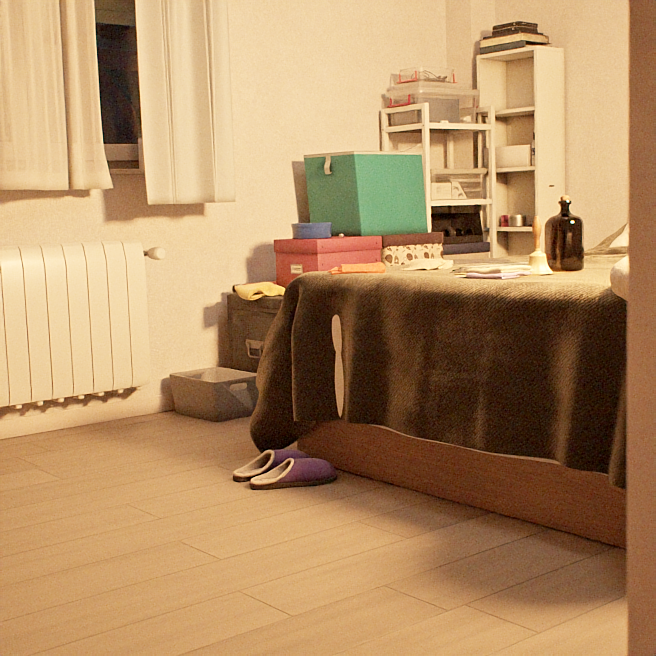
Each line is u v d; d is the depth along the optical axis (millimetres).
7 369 3687
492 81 4938
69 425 3946
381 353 2966
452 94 5069
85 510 2854
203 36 3906
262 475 3065
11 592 2253
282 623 2042
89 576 2337
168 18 3814
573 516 2508
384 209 4306
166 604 2158
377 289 2966
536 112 4643
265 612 2100
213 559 2425
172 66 3876
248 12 4330
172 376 4135
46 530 2685
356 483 3046
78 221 3917
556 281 2652
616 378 2360
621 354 2347
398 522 2663
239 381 4003
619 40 4517
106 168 3833
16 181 3554
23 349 3692
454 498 2816
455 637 1952
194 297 4265
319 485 3036
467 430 2664
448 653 1884
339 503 2848
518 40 4690
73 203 3899
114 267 3894
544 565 2320
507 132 5022
